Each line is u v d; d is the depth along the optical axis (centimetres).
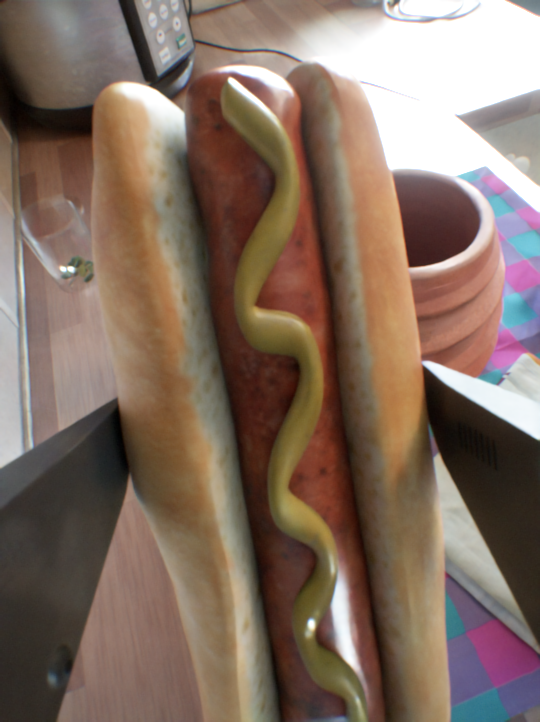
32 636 7.2
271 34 86.9
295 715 9.7
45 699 7.4
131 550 37.8
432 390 10.3
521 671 29.8
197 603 9.4
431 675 9.6
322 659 8.8
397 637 9.4
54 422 45.8
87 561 8.8
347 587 9.4
